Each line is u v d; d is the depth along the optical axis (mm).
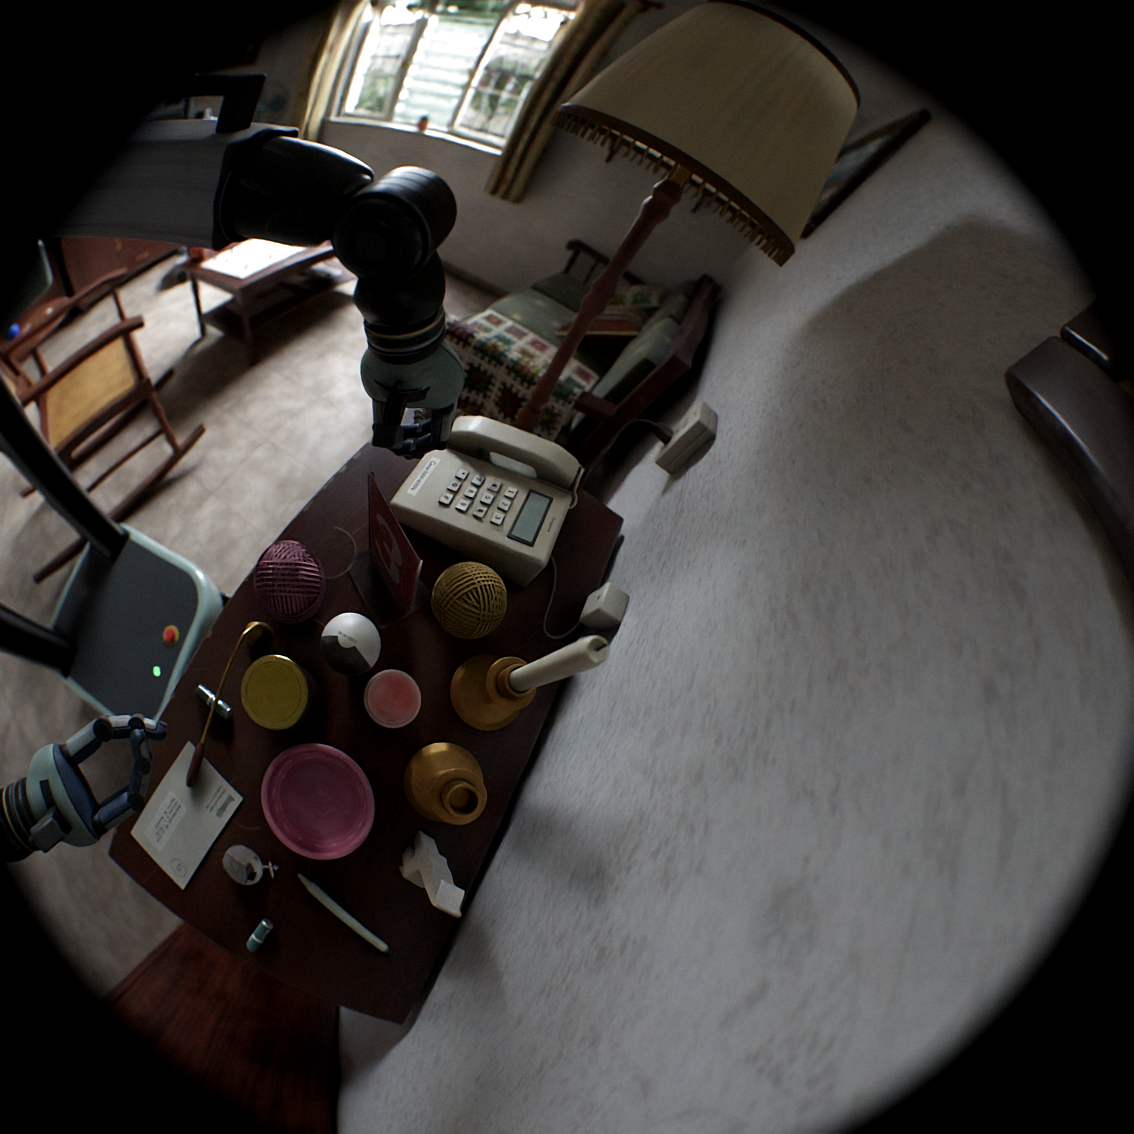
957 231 106
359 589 411
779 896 110
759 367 462
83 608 452
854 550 183
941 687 98
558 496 487
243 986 281
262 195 81
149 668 533
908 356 176
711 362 741
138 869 157
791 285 490
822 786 130
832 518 212
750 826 151
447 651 433
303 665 352
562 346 575
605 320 1222
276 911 229
